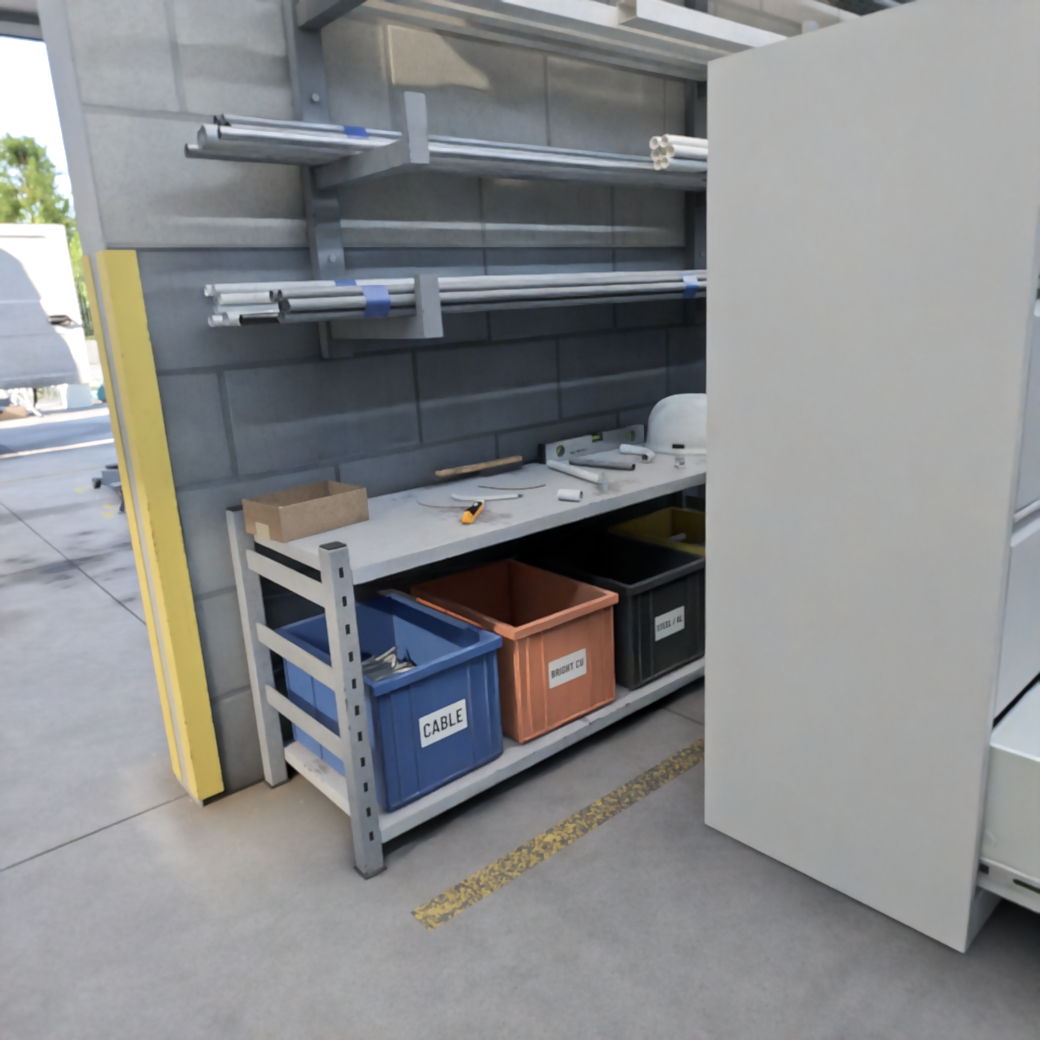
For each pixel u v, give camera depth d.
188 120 1.500
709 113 1.260
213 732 1.712
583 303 1.738
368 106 1.721
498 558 2.157
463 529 1.565
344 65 1.674
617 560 2.293
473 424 2.032
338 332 1.681
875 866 1.324
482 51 1.880
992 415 1.058
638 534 2.286
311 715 1.713
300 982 1.263
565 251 2.138
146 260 1.491
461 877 1.474
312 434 1.756
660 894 1.406
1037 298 1.063
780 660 1.374
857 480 1.209
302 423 1.737
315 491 1.728
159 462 1.556
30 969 1.317
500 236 1.995
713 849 1.512
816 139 1.149
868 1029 1.131
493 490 1.875
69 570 3.444
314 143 1.402
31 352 6.716
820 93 1.131
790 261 1.214
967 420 1.081
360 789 1.444
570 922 1.354
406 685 1.512
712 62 1.238
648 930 1.328
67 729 2.091
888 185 1.092
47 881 1.523
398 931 1.355
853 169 1.120
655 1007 1.184
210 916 1.412
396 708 1.505
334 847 1.576
